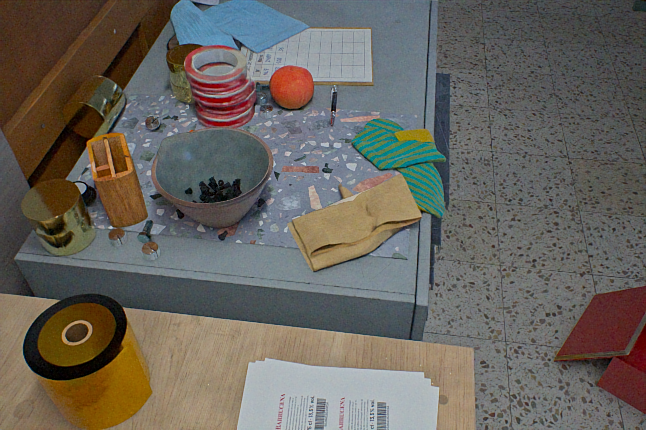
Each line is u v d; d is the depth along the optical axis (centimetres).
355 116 115.0
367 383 76.5
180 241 93.7
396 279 88.2
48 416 74.0
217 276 88.9
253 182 95.9
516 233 215.6
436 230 116.9
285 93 111.9
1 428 73.0
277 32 136.0
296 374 77.5
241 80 108.9
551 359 180.4
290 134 111.4
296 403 74.7
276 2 147.5
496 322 189.6
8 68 95.2
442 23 319.6
